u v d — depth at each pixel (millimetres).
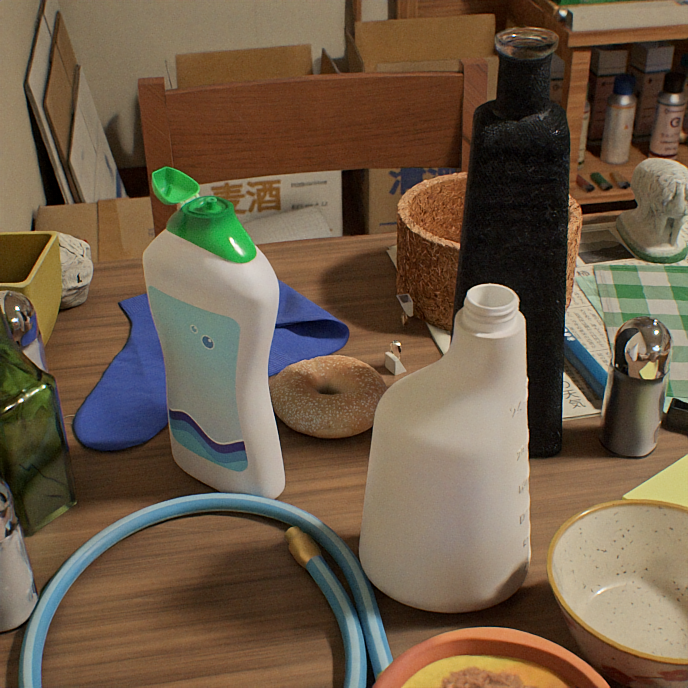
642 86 2646
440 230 957
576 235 857
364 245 1003
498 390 544
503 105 624
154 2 2580
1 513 572
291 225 2331
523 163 624
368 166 1249
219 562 656
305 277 954
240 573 648
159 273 639
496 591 602
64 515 694
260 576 646
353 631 593
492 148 621
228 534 677
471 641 520
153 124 1166
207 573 648
